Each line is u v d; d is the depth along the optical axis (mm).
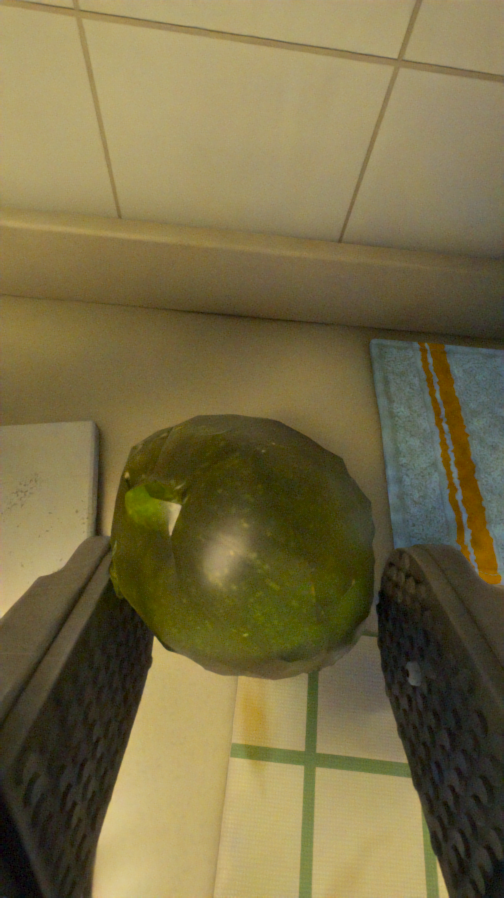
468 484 252
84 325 283
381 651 90
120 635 69
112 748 66
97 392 258
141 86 194
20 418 243
